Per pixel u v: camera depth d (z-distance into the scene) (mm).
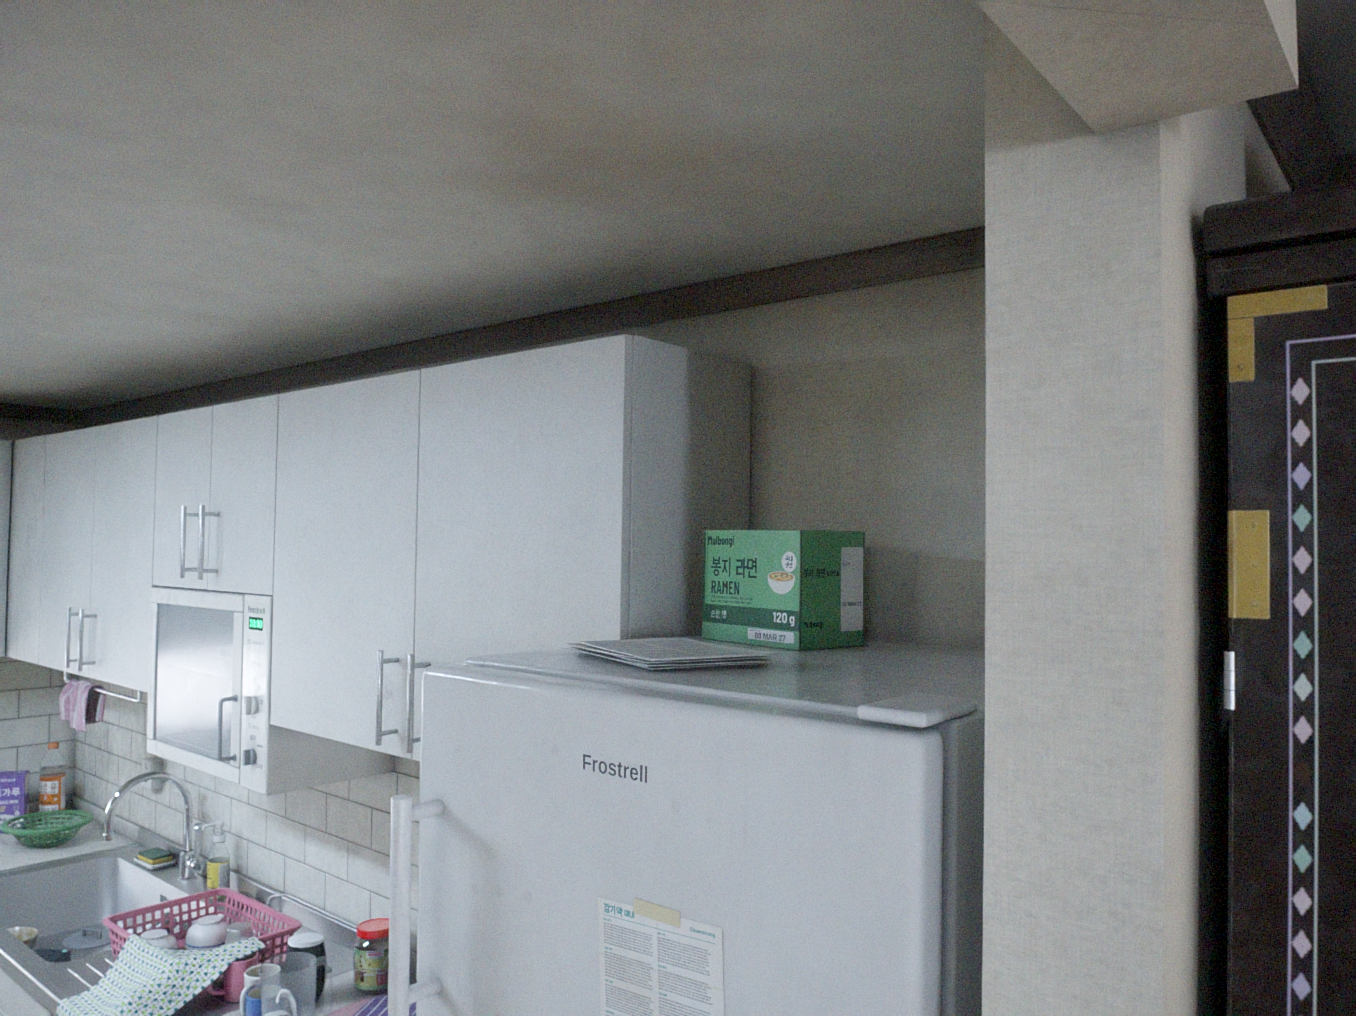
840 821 775
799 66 948
